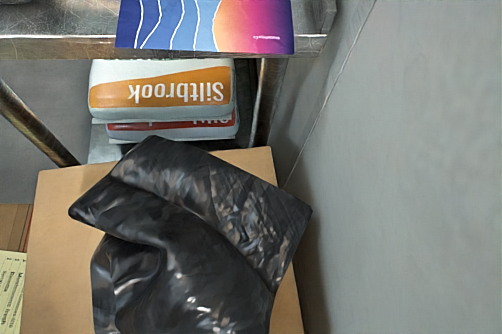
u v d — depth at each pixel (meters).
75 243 0.493
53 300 0.463
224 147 1.084
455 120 0.238
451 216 0.245
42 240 0.492
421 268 0.284
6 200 1.192
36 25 0.421
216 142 1.089
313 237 0.608
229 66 0.945
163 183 0.528
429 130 0.267
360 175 0.399
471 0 0.219
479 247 0.220
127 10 0.439
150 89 0.897
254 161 0.562
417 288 0.291
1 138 1.280
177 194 0.525
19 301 0.777
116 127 0.982
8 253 0.814
